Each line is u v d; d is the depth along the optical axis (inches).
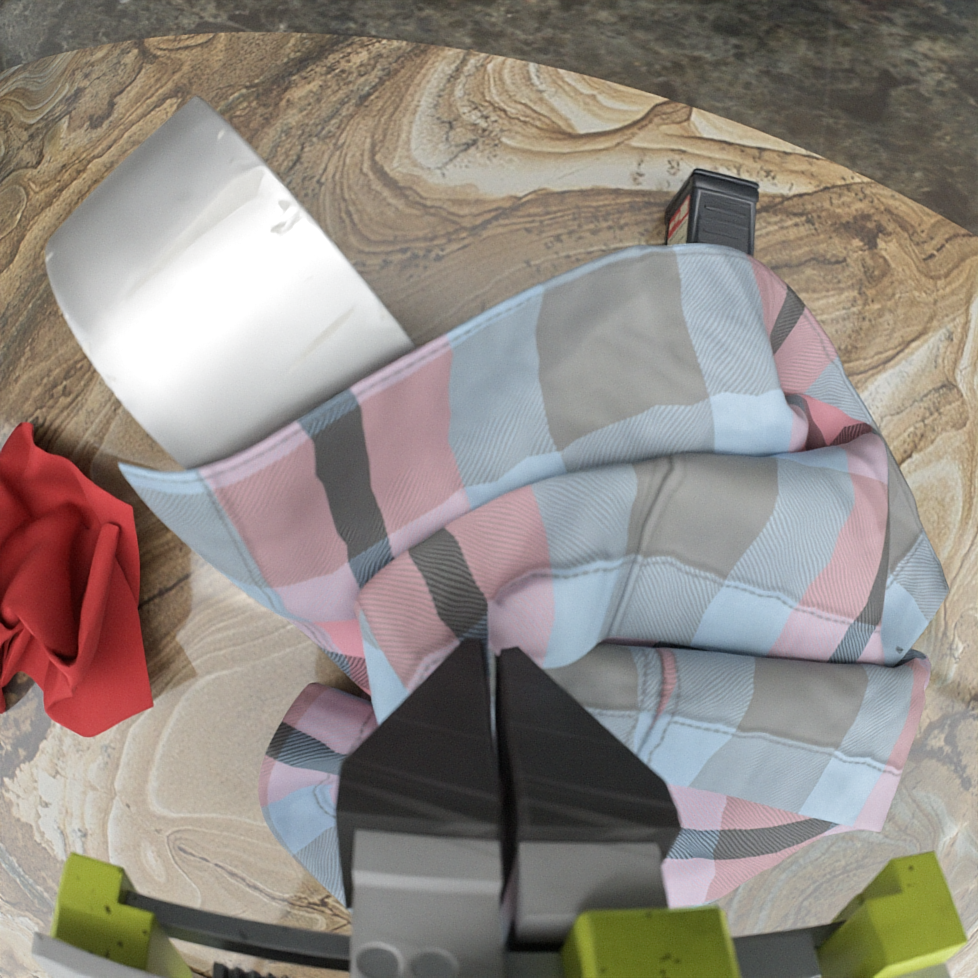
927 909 4.27
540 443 7.45
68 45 7.83
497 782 4.75
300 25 8.48
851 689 8.68
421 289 9.22
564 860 4.39
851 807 9.10
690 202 8.15
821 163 9.68
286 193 4.80
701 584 8.38
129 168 4.91
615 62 8.70
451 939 3.92
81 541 8.71
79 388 8.74
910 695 9.18
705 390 7.71
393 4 7.86
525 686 5.94
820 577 8.40
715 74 8.35
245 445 5.48
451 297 9.26
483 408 7.05
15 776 8.85
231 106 8.71
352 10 8.05
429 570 6.96
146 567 9.01
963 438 10.13
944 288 9.99
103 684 8.61
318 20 8.34
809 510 7.90
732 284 7.69
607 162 9.36
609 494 7.05
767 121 9.19
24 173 8.27
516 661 6.31
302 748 8.03
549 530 7.01
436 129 9.09
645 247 7.14
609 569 7.06
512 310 6.35
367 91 8.94
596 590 6.95
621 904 4.17
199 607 9.12
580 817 4.51
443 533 7.05
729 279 7.68
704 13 6.96
